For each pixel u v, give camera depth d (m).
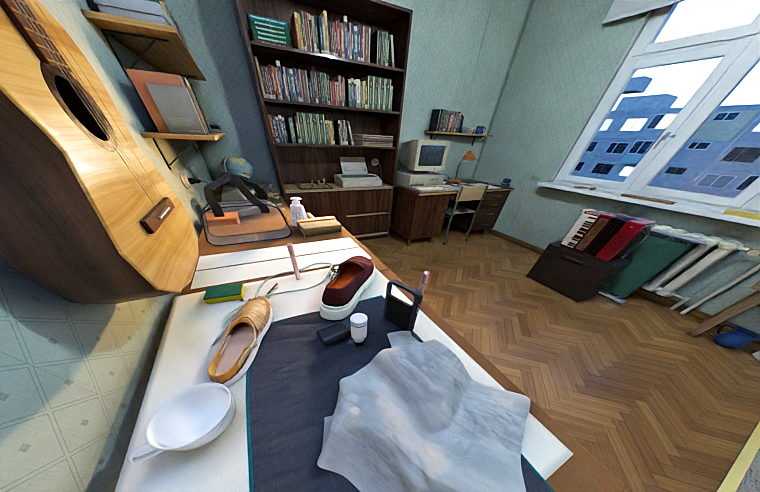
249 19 1.288
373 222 2.522
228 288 0.588
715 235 1.509
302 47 1.442
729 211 1.393
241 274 0.683
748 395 1.155
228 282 0.644
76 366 0.318
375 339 0.489
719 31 1.317
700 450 0.930
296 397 0.374
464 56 2.054
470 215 2.687
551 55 1.976
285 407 0.360
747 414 1.070
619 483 0.299
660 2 1.390
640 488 0.817
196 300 0.573
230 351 0.438
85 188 0.256
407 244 2.556
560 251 1.777
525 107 2.263
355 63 1.563
